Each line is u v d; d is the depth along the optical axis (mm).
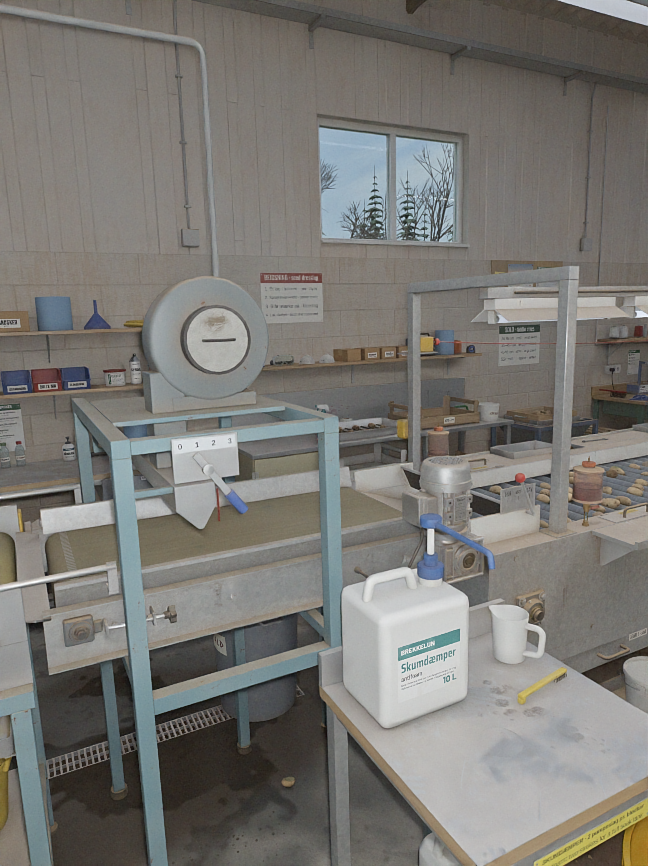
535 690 1371
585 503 1995
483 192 5202
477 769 1161
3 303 3708
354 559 1752
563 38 5329
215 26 4016
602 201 5825
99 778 2401
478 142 5093
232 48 4093
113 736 2250
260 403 1768
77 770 2448
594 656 2152
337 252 4663
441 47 4697
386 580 1310
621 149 5847
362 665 1314
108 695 2218
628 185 5973
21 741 1337
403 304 5002
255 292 4417
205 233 4191
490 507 2145
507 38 5073
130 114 3867
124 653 1465
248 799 2274
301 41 4290
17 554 1747
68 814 2229
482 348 5448
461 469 1686
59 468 3704
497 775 1144
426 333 4995
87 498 2080
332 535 1556
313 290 4617
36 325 3808
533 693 1387
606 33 5547
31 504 3953
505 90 5145
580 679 1434
